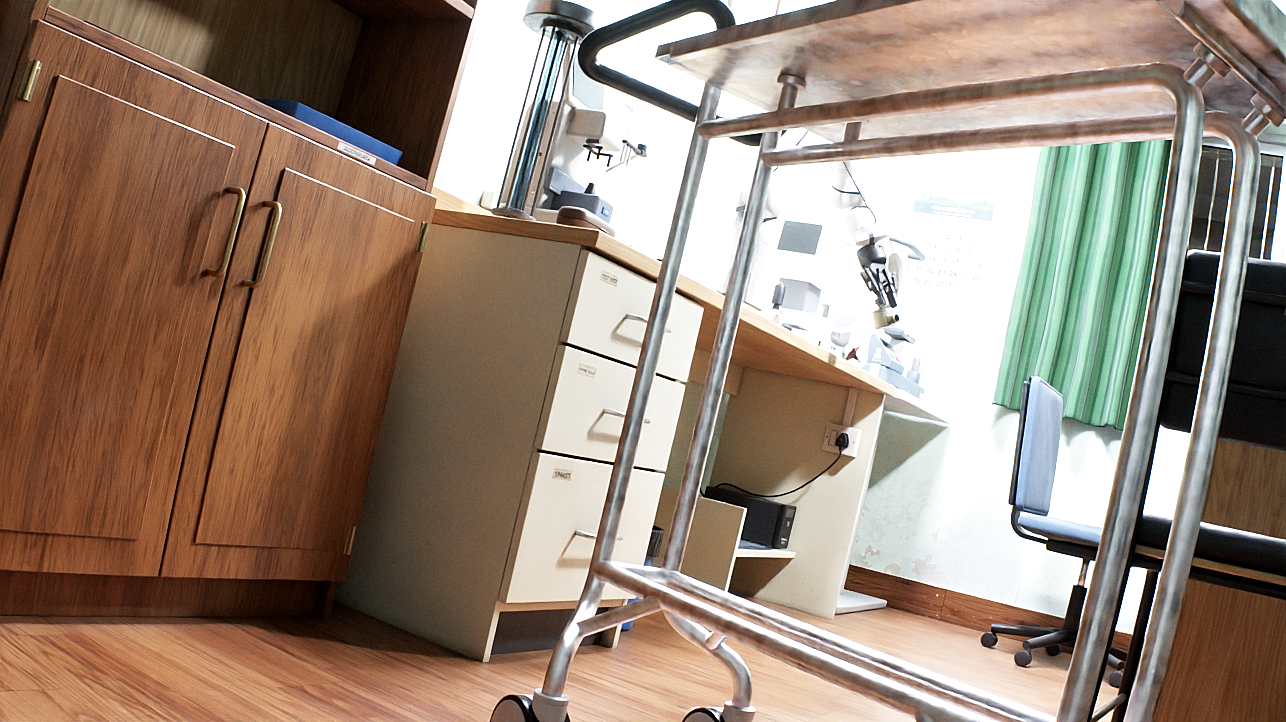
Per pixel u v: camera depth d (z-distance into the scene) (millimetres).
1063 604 3936
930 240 4404
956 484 4200
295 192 1638
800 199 4093
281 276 1644
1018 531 3610
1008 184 4291
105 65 1314
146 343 1448
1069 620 3475
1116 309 3997
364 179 1765
